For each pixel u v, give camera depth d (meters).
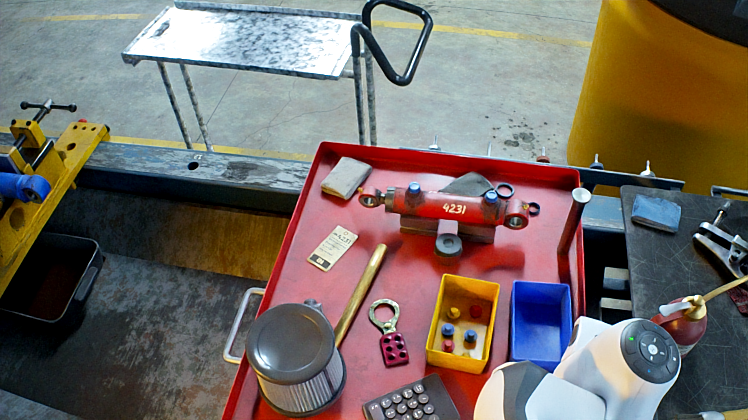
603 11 2.021
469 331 0.936
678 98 1.781
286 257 1.076
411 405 0.863
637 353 0.494
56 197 1.181
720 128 1.763
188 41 1.744
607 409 0.502
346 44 1.685
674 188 1.227
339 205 1.159
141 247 1.276
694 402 0.841
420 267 1.054
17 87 3.217
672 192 1.145
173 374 1.081
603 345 0.530
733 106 1.683
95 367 1.089
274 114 2.887
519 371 0.521
